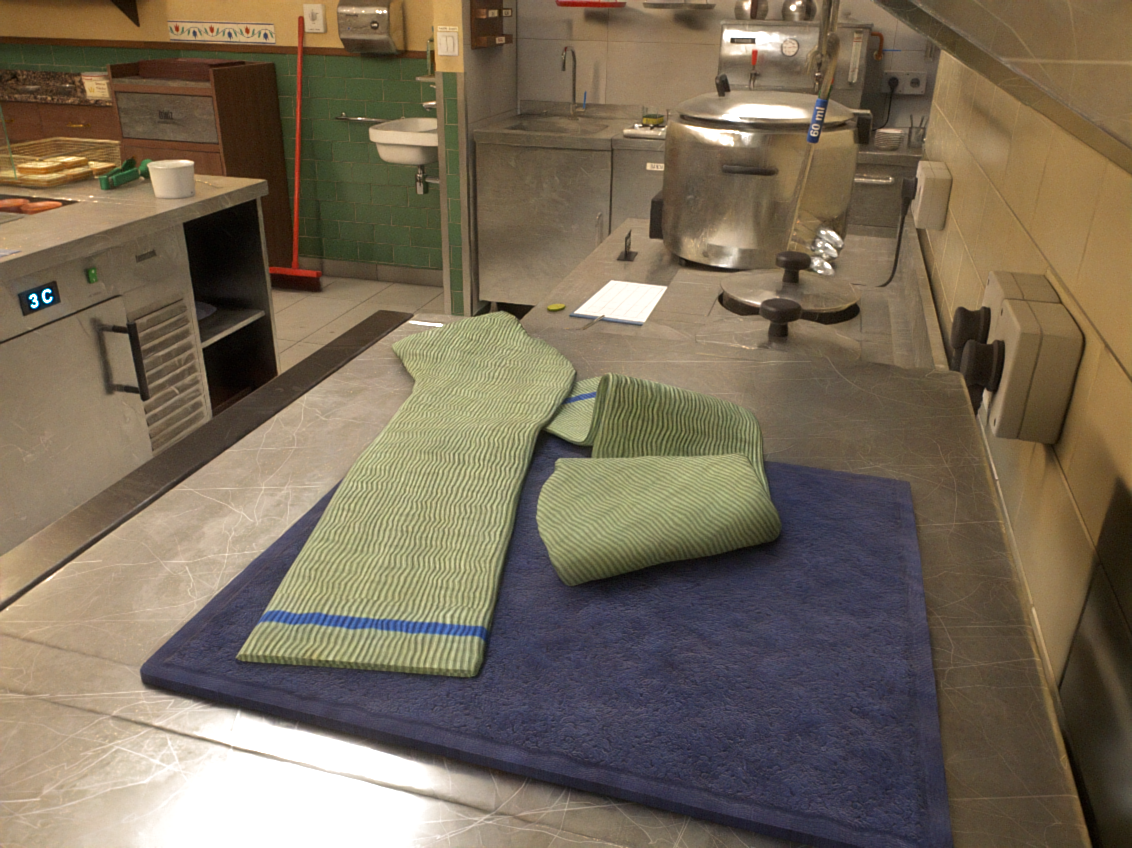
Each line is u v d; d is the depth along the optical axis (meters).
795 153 1.679
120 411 2.192
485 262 4.013
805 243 1.348
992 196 1.073
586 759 0.270
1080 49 0.089
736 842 0.250
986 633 0.334
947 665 0.318
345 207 4.760
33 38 4.865
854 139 1.746
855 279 1.794
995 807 0.262
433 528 0.379
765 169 1.655
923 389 0.541
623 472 0.385
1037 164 0.856
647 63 4.069
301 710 0.287
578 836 0.251
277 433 0.475
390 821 0.255
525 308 4.490
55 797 0.260
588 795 0.264
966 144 1.357
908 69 3.795
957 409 0.516
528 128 4.098
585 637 0.322
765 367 0.569
